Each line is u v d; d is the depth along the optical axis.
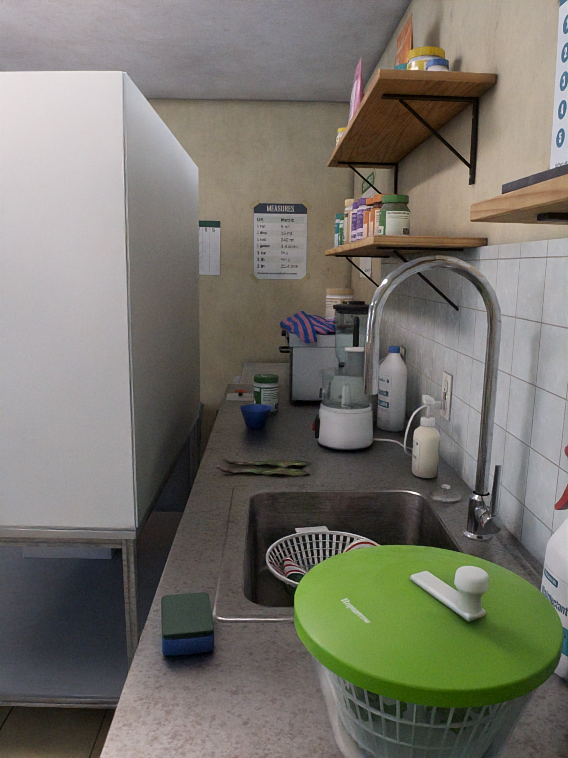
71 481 1.485
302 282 3.440
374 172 2.685
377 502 1.313
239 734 0.611
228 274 3.423
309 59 2.593
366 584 0.587
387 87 1.287
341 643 0.515
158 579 2.250
